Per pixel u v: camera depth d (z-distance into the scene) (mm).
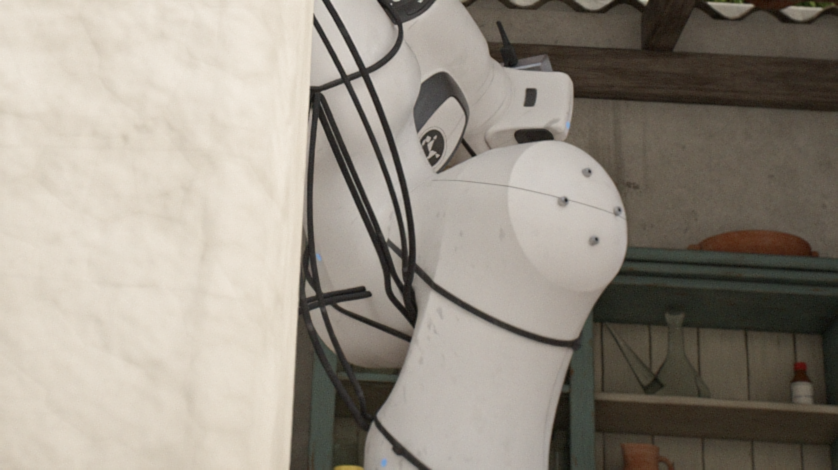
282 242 326
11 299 309
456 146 1558
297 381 4406
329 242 1197
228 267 313
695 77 4699
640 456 4114
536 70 1706
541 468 1123
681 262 4191
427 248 1148
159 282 310
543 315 1113
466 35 1570
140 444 298
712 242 4303
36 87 326
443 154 1549
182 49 329
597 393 4105
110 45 330
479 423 1105
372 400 4207
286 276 342
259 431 307
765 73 4705
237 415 303
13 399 301
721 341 4438
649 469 4099
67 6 333
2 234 314
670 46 4703
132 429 299
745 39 4817
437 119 1537
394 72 1165
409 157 1232
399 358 1222
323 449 4011
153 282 310
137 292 309
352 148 1163
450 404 1109
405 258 1144
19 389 302
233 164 321
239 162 322
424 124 1525
